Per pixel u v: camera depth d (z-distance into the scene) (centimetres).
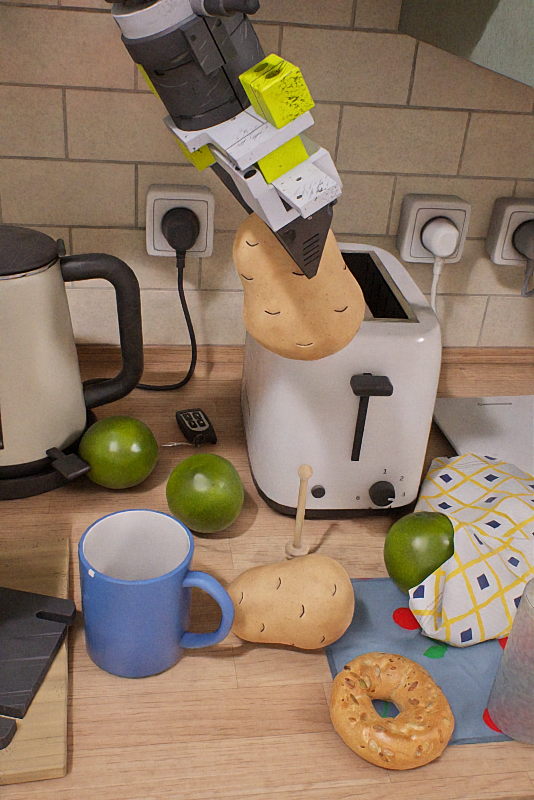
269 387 72.1
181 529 59.0
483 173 94.9
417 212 92.1
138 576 63.3
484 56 64.0
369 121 89.8
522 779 54.0
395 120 90.2
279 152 37.1
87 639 58.7
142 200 90.8
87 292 95.4
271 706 57.5
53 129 85.5
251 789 51.8
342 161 91.7
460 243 94.8
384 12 84.2
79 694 57.1
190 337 92.9
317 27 84.2
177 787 51.5
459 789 53.0
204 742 54.5
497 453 85.6
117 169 88.6
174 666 59.9
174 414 90.7
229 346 101.6
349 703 55.1
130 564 62.6
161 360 100.9
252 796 51.4
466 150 93.1
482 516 74.3
